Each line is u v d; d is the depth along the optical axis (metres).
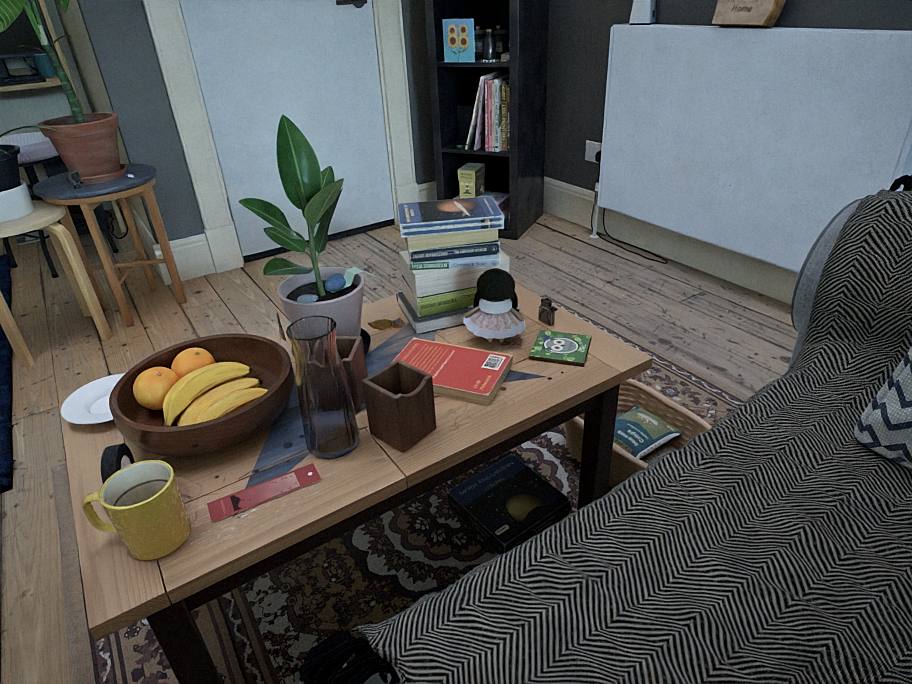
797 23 1.803
